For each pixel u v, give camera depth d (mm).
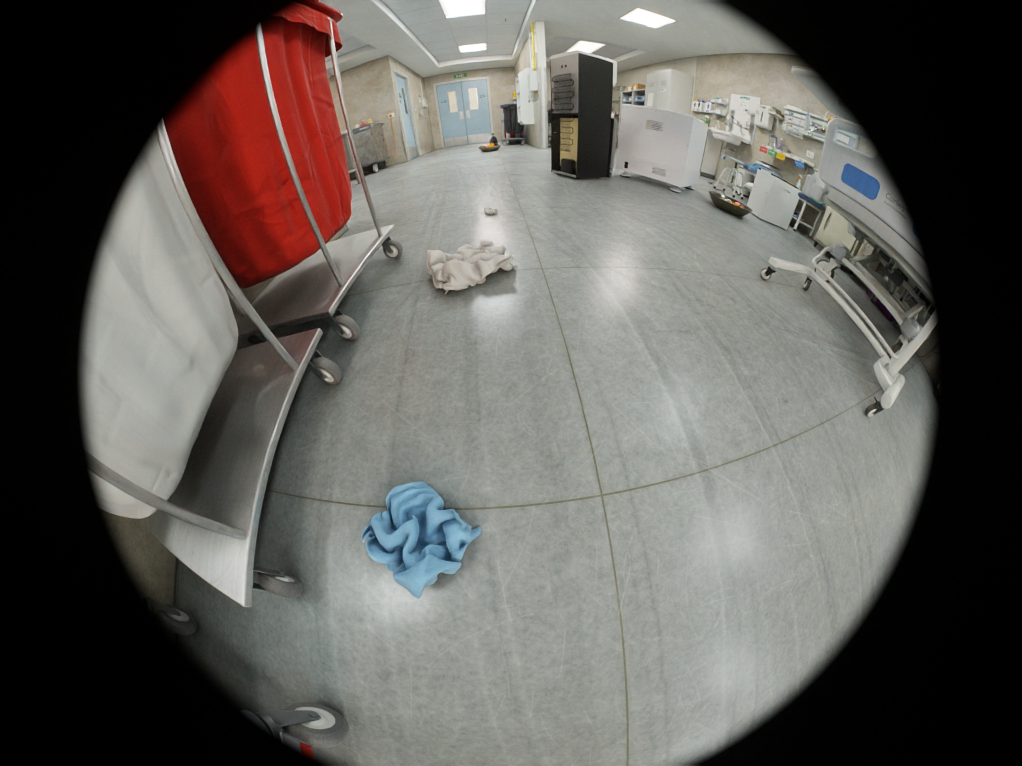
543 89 2521
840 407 342
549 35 1989
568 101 1098
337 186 480
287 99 202
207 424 295
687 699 117
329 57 1469
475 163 2349
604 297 609
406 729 117
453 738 115
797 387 402
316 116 309
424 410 441
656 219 1008
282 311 492
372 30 1111
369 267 812
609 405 426
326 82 286
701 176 2727
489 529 319
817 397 375
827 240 1069
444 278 656
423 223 1043
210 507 202
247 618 176
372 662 187
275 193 303
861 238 502
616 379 458
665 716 107
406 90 3281
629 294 616
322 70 249
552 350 509
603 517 317
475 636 226
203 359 198
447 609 249
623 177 1707
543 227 904
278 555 269
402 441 406
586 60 816
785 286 688
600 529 307
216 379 224
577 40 2245
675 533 286
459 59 3226
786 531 235
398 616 238
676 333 524
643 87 2993
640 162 1512
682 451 361
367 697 145
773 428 355
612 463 364
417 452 394
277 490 342
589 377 464
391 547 274
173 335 143
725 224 1098
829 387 385
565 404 433
